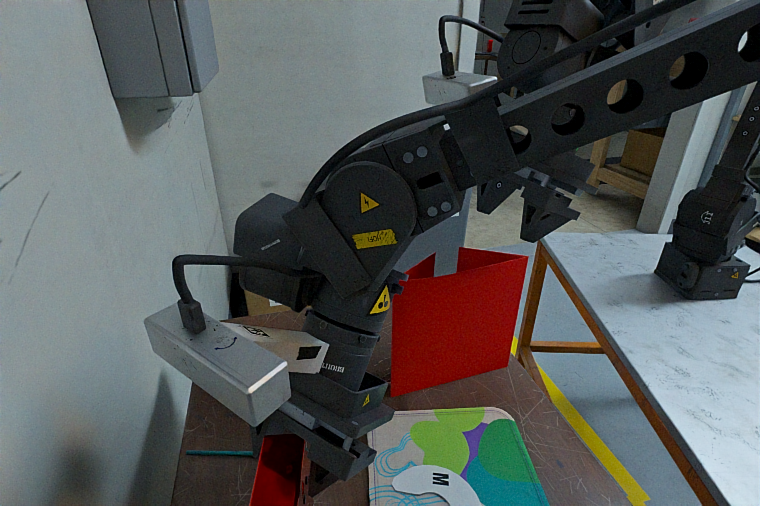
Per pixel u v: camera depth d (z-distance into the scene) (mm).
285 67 1347
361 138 203
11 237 313
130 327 524
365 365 312
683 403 527
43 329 339
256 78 1340
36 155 360
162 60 555
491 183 449
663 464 1024
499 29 6555
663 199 2057
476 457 412
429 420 450
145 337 573
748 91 1869
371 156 238
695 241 715
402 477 390
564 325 1506
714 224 666
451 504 368
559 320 1531
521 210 2468
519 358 1123
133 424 496
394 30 1380
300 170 1510
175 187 857
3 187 310
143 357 556
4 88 326
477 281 439
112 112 553
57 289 367
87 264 429
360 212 243
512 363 532
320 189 1562
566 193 2728
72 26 463
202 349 212
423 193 241
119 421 459
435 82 363
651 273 809
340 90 1422
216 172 1439
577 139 221
